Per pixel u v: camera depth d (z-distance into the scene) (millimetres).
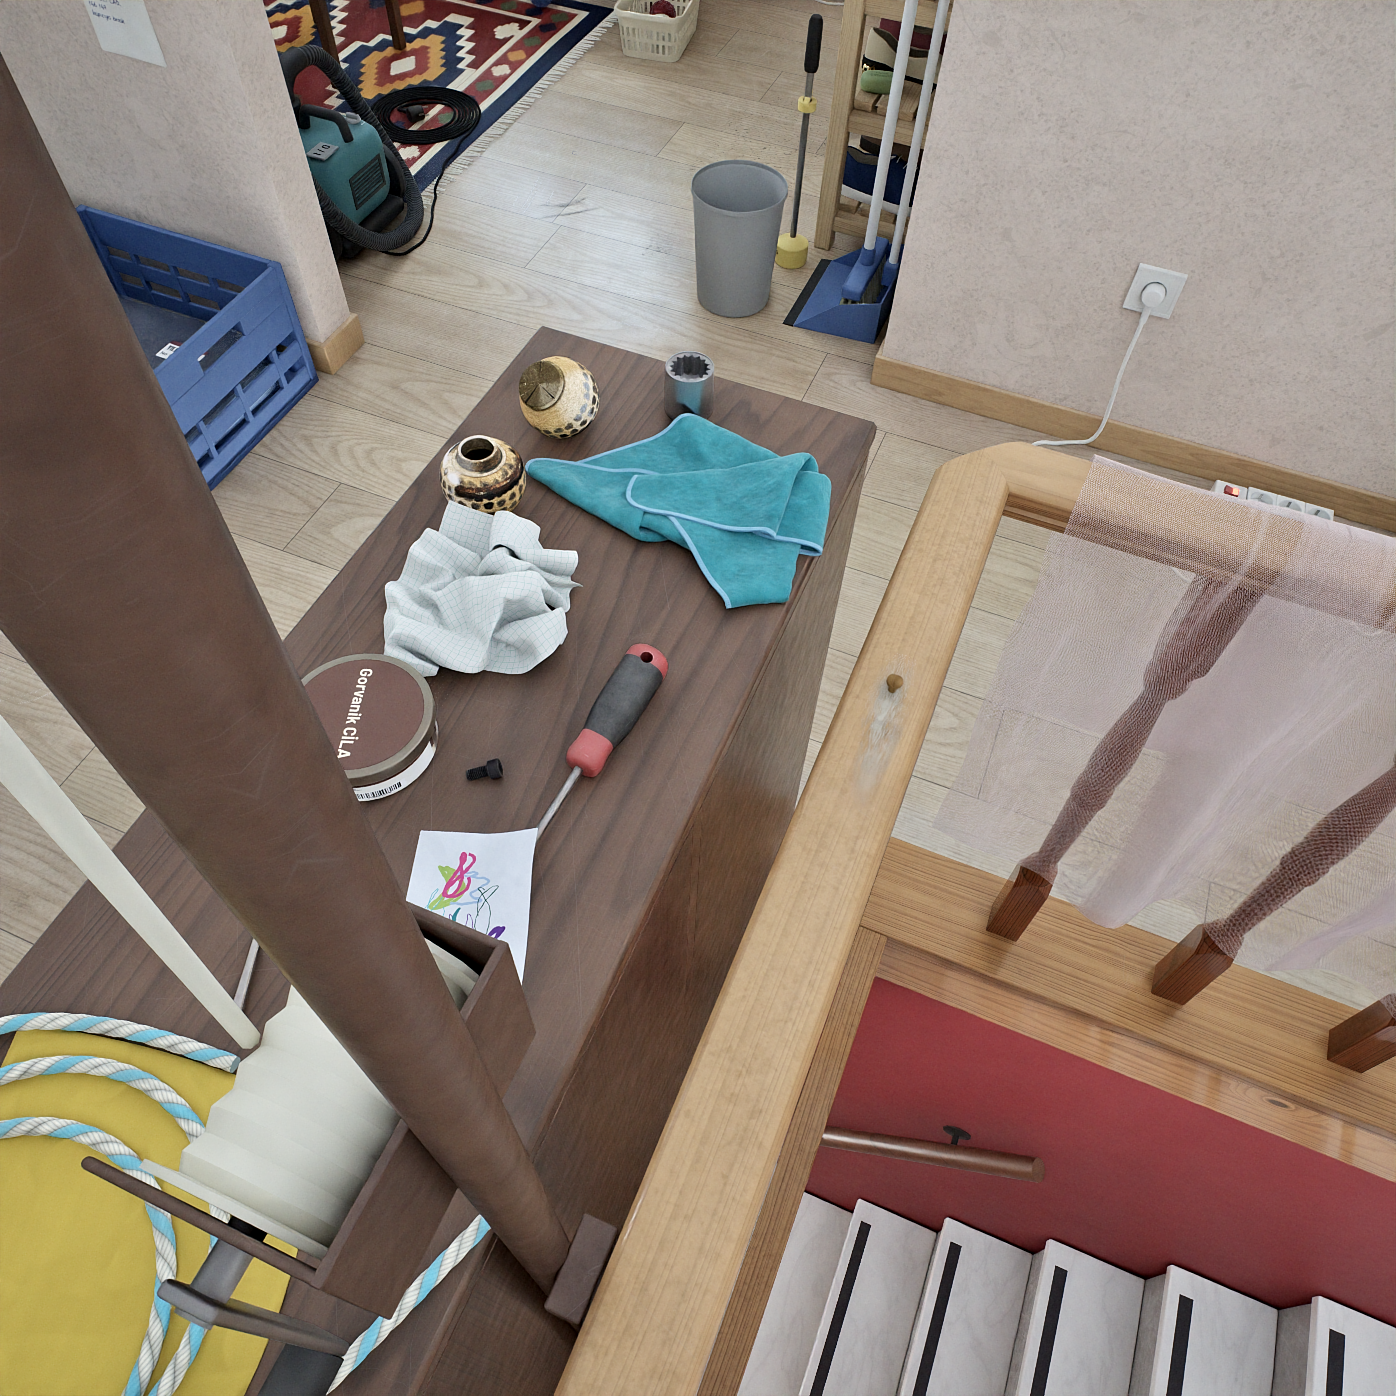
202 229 2036
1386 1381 1919
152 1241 553
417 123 2776
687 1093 609
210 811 145
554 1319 908
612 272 2435
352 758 681
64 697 125
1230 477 2072
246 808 148
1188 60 1584
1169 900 1577
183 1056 608
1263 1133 1575
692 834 740
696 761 730
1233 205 1711
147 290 2166
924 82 1971
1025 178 1804
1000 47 1667
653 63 3010
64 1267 545
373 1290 359
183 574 116
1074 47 1628
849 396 2210
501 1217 412
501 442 828
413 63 2970
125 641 116
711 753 734
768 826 1221
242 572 130
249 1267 547
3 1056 605
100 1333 529
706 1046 625
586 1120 722
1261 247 1742
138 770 137
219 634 125
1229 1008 1479
